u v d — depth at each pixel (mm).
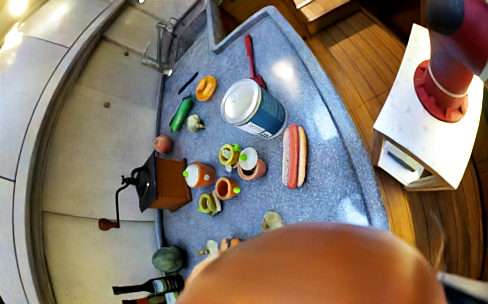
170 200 552
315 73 345
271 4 1080
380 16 941
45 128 362
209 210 464
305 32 1374
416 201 749
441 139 271
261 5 1080
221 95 583
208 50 736
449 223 540
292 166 337
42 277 162
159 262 466
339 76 1232
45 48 258
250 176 389
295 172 334
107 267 435
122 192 615
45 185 331
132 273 506
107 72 721
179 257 505
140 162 740
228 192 423
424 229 664
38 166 310
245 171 413
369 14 1067
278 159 401
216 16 839
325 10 1186
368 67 1078
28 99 218
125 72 829
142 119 827
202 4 1067
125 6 882
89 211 464
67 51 365
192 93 723
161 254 483
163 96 970
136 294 465
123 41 828
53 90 316
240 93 352
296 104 397
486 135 281
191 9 1208
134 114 793
